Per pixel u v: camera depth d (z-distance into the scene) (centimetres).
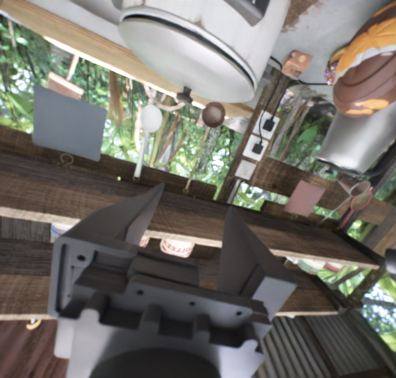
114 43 61.6
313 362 109.5
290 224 73.6
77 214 32.9
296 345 115.2
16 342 71.8
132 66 77.8
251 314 6.8
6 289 40.8
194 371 5.7
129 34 22.3
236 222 12.9
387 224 112.0
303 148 395.7
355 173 41.4
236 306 6.2
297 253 51.5
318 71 43.3
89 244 6.3
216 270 71.5
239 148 69.5
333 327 140.9
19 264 46.7
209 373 6.0
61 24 57.5
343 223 76.7
